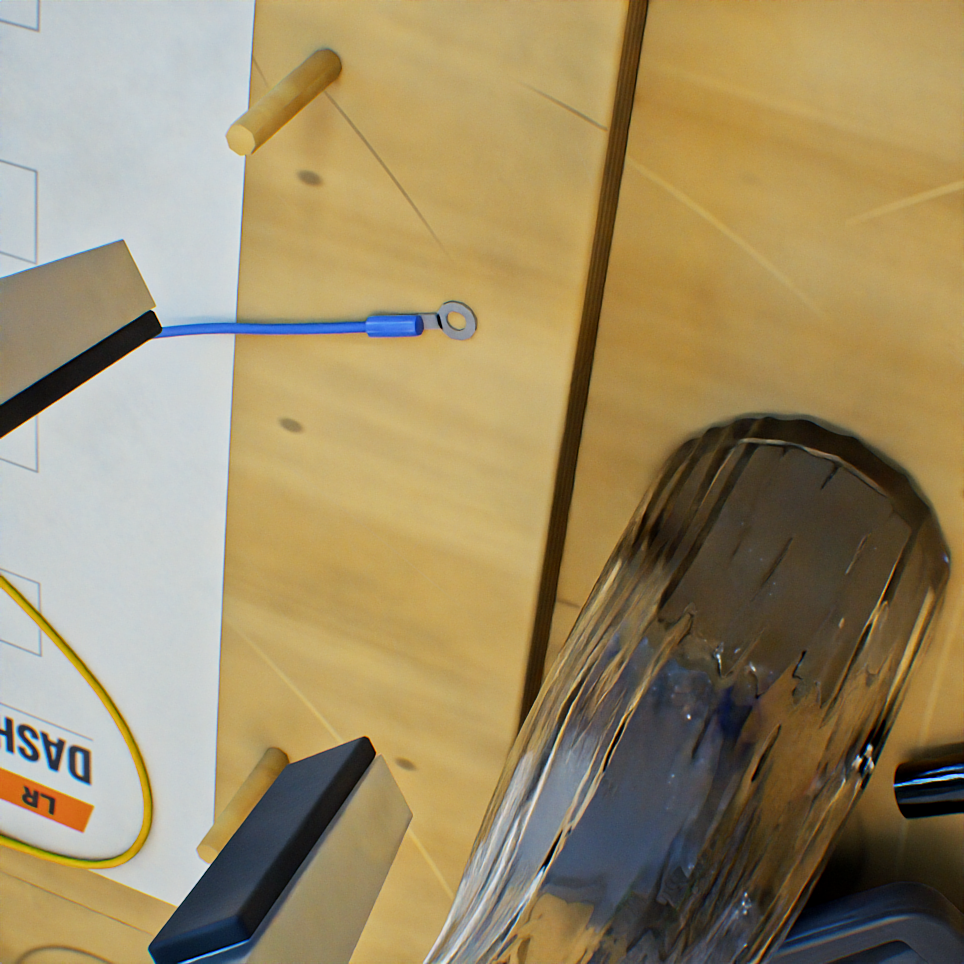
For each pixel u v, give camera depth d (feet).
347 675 2.076
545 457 1.862
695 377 1.839
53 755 2.295
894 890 1.880
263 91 1.778
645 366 1.851
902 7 1.605
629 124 1.740
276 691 2.122
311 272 1.853
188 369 1.956
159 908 2.362
